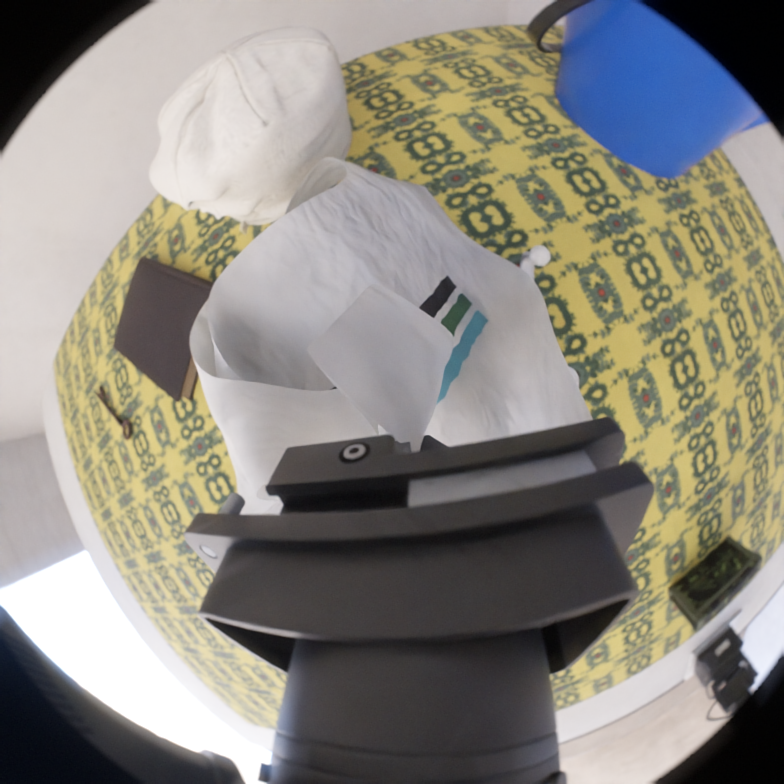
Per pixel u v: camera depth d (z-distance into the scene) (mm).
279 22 227
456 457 66
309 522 57
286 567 52
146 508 365
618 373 245
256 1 143
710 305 213
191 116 129
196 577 355
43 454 852
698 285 215
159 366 306
